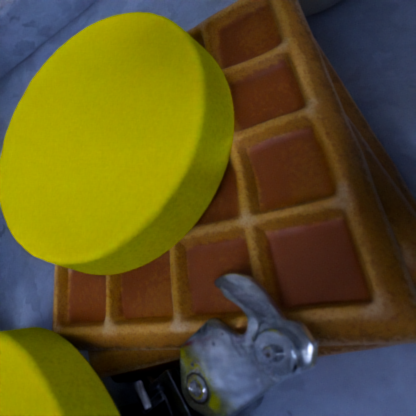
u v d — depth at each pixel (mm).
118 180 199
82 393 173
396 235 146
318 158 168
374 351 161
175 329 176
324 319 141
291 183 172
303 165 172
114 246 186
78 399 170
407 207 153
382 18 210
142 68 219
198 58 196
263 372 143
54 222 220
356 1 224
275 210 167
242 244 177
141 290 203
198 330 168
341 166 155
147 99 208
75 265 203
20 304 321
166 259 201
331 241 153
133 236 182
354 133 174
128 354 204
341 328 138
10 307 328
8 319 324
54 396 169
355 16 221
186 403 166
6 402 195
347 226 150
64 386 174
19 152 273
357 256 144
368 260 137
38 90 288
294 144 178
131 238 182
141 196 185
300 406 170
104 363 213
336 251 151
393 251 139
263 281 159
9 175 271
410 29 199
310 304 149
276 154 182
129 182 194
